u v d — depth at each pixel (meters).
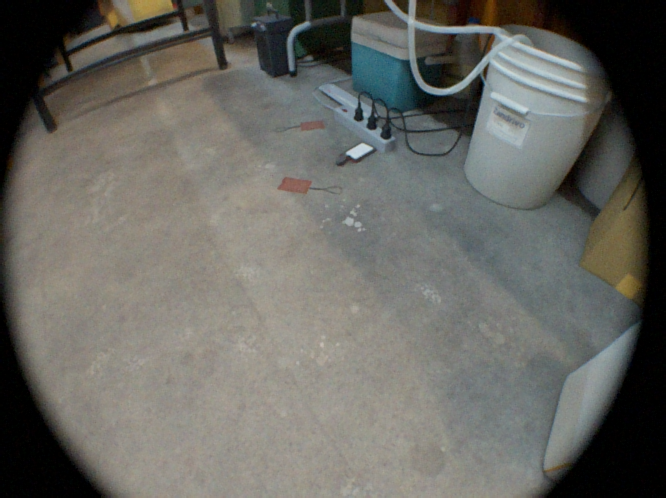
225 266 0.640
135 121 1.172
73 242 0.713
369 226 0.700
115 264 0.657
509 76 0.546
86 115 1.292
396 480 0.378
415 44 0.896
